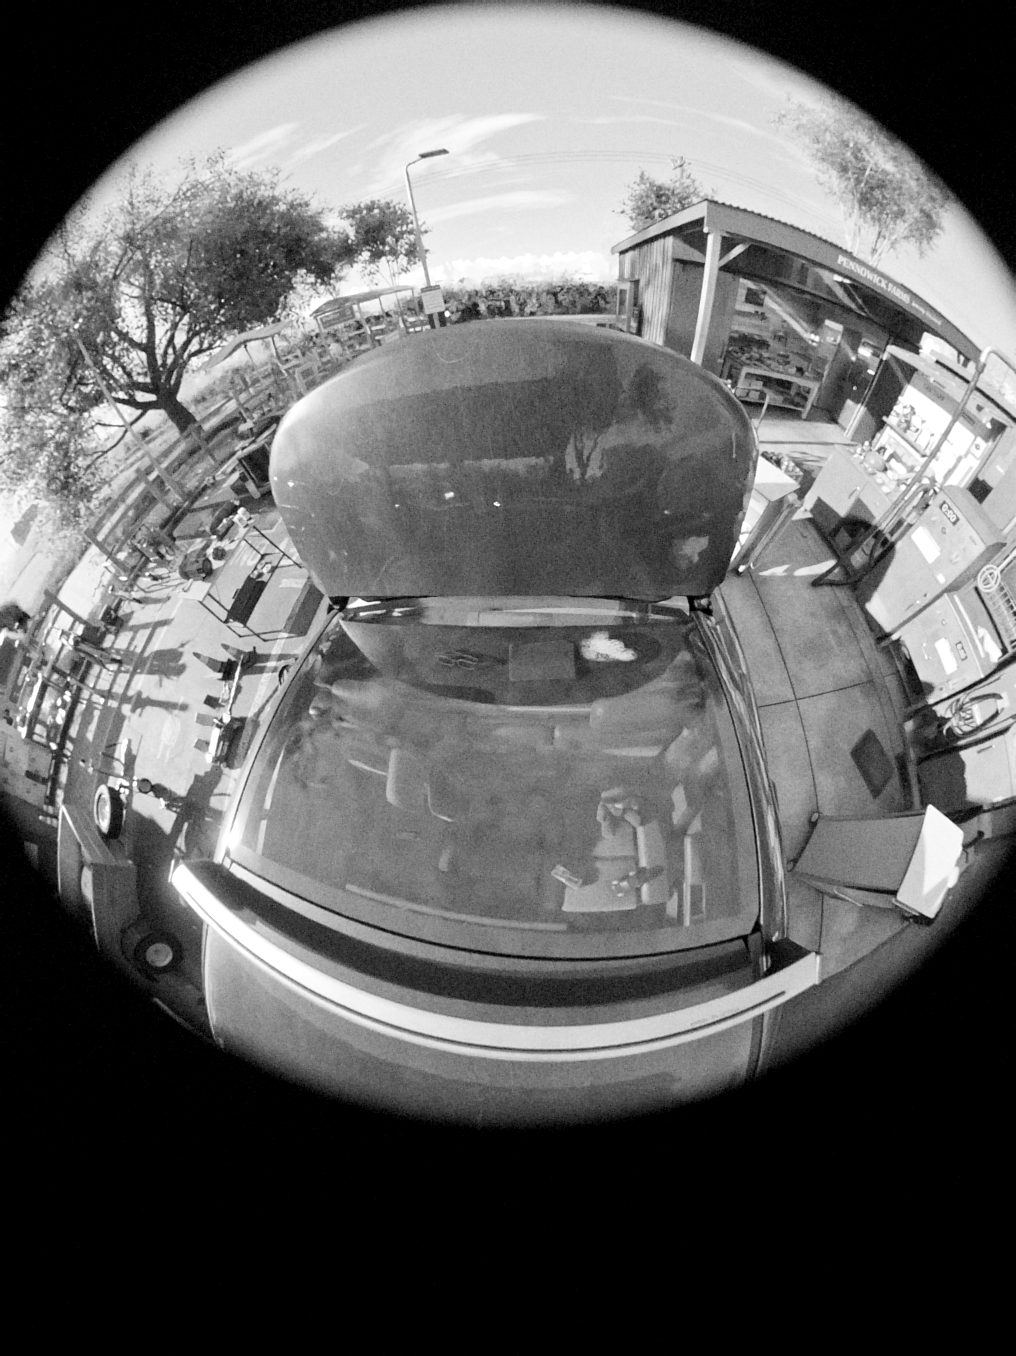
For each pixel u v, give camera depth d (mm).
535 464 610
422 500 675
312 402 578
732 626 886
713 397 529
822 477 2177
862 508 1848
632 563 749
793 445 3437
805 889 737
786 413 4171
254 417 4663
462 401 548
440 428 580
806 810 1057
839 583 1932
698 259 2267
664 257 2502
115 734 1441
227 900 234
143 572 3179
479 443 592
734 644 838
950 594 910
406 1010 124
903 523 1294
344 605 1086
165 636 2290
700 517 686
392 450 616
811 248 1220
